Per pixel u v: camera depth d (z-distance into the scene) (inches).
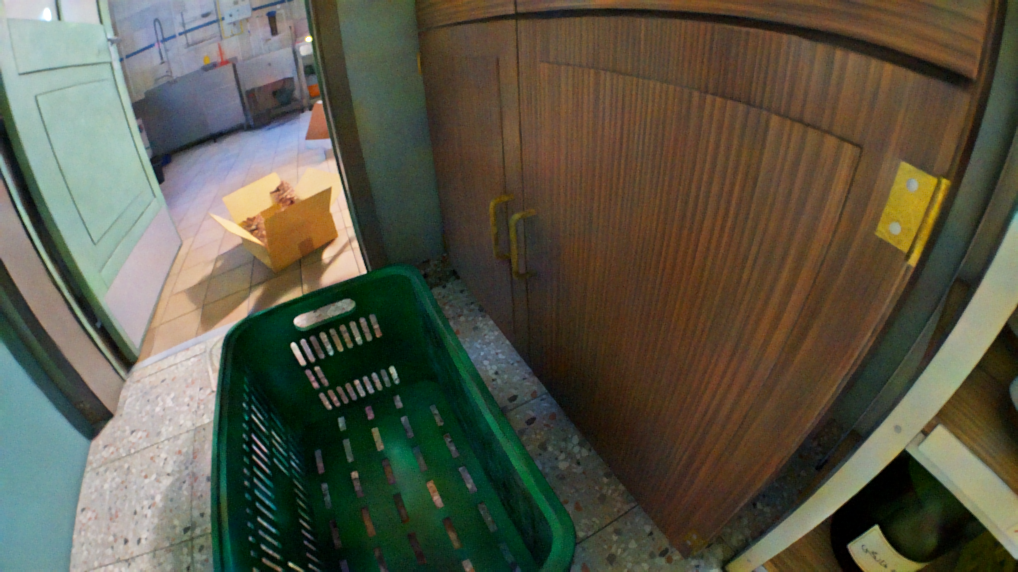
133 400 29.84
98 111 30.31
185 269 51.11
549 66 14.75
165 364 34.36
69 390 23.25
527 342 28.86
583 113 14.15
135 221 40.73
